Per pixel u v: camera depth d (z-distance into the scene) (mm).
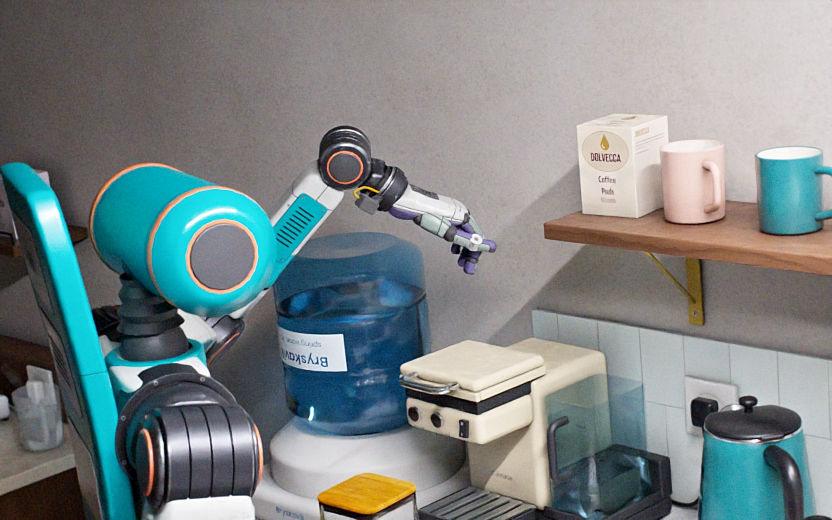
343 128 2191
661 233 2021
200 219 1601
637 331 2321
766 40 2064
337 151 2147
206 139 2934
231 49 2820
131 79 3050
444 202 2205
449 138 2503
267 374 2982
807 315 2124
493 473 2331
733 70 2110
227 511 1535
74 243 3332
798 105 2055
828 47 2005
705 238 1976
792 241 1924
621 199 2118
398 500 2063
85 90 3165
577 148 2327
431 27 2471
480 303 2545
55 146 3291
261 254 1637
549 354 2329
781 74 2061
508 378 2191
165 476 1518
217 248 1608
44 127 3302
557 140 2350
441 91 2489
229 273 1619
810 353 2135
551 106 2342
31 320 3531
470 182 2494
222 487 1527
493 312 2530
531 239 2435
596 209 2147
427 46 2487
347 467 2386
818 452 2154
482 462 2343
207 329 2158
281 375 2953
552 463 2195
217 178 2940
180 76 2941
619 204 2122
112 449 1619
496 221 2476
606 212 2138
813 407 2141
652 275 2289
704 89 2149
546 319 2440
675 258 2253
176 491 1512
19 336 3585
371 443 2408
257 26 2756
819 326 2115
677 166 2030
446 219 2197
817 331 2119
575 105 2310
